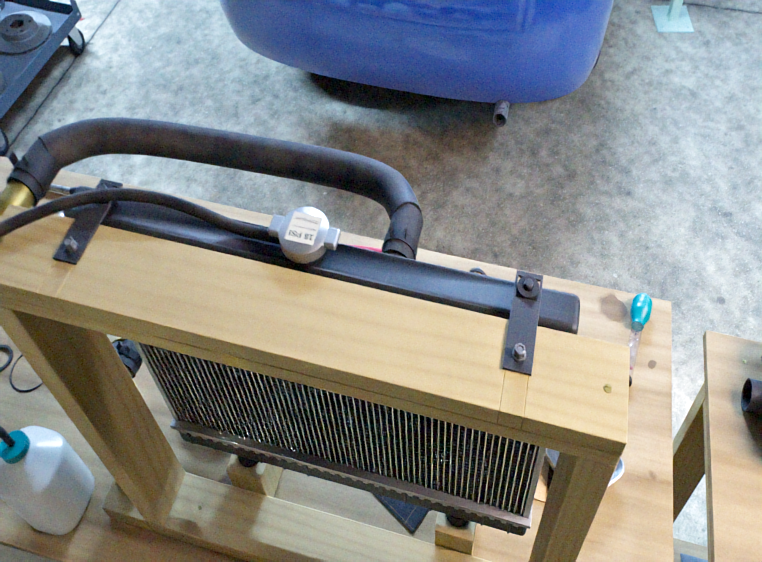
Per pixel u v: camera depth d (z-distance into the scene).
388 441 0.906
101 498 1.156
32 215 0.686
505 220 2.599
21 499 1.020
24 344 0.739
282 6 2.160
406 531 1.111
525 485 0.893
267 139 0.845
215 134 0.853
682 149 2.782
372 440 0.922
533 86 2.186
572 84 2.245
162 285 0.649
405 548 1.057
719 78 3.021
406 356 0.599
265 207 2.665
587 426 0.558
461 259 1.420
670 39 3.182
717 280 2.417
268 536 1.073
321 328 0.618
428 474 0.946
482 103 2.969
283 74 3.109
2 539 1.123
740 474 1.085
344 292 0.640
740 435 1.121
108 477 1.177
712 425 1.132
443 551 1.053
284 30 2.234
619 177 2.705
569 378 0.583
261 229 0.683
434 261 1.419
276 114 2.961
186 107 3.000
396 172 0.763
